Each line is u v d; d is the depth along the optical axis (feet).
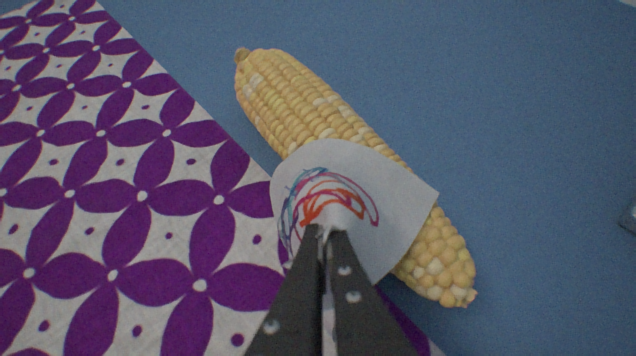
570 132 0.684
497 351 0.480
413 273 0.462
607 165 0.635
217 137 0.743
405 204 0.464
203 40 0.955
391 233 0.421
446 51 0.851
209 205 0.648
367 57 0.860
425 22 0.925
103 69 0.912
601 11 0.902
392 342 0.169
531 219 0.587
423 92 0.777
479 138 0.693
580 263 0.539
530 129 0.696
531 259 0.549
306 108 0.564
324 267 0.269
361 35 0.913
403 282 0.545
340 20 0.959
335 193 0.340
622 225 0.568
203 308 0.542
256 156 0.709
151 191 0.676
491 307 0.513
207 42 0.948
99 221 0.646
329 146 0.516
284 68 0.628
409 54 0.855
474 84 0.780
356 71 0.833
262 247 0.593
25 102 0.861
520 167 0.647
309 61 0.868
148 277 0.577
